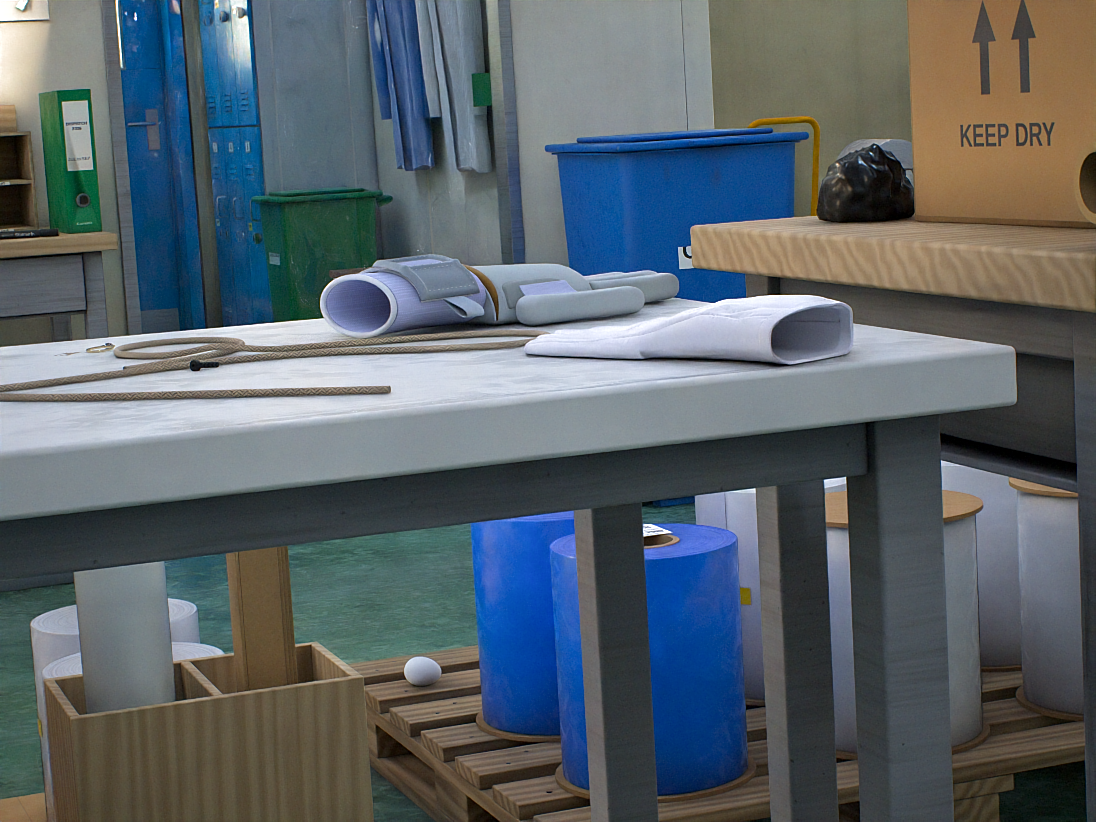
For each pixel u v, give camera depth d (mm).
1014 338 1558
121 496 1198
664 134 5684
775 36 10654
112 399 1365
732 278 5724
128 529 1252
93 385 1454
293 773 2687
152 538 1257
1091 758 1503
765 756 3049
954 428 1743
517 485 1328
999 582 3398
